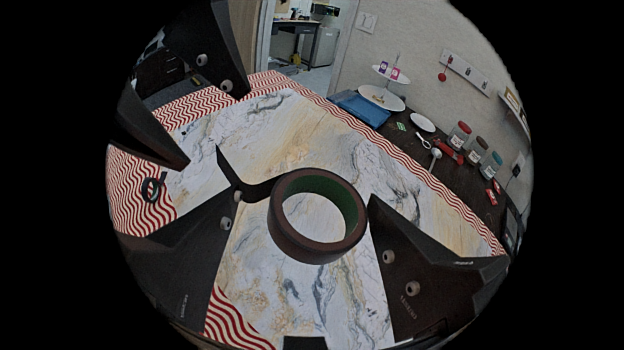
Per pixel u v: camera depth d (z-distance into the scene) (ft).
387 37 2.607
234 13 4.070
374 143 1.834
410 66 2.647
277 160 1.439
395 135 2.314
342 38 3.129
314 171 0.378
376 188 1.445
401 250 0.234
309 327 0.753
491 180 2.266
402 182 1.545
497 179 2.317
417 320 0.170
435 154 2.234
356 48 3.112
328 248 0.277
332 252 0.274
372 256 1.080
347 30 2.961
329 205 1.269
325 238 1.111
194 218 0.206
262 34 4.628
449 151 2.280
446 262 0.169
